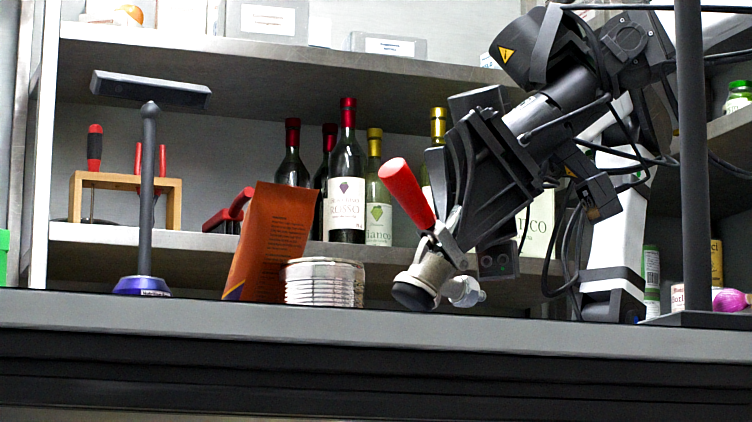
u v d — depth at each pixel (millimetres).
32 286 2755
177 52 2936
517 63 1494
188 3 2999
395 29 3583
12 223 3168
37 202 2780
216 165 3385
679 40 1012
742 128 2906
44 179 2791
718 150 3074
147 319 829
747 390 967
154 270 3086
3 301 805
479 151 1447
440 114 3155
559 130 1469
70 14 3321
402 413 879
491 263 1683
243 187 3399
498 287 3263
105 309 822
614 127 1946
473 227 1451
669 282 3733
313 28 3210
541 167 1713
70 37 2849
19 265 3161
